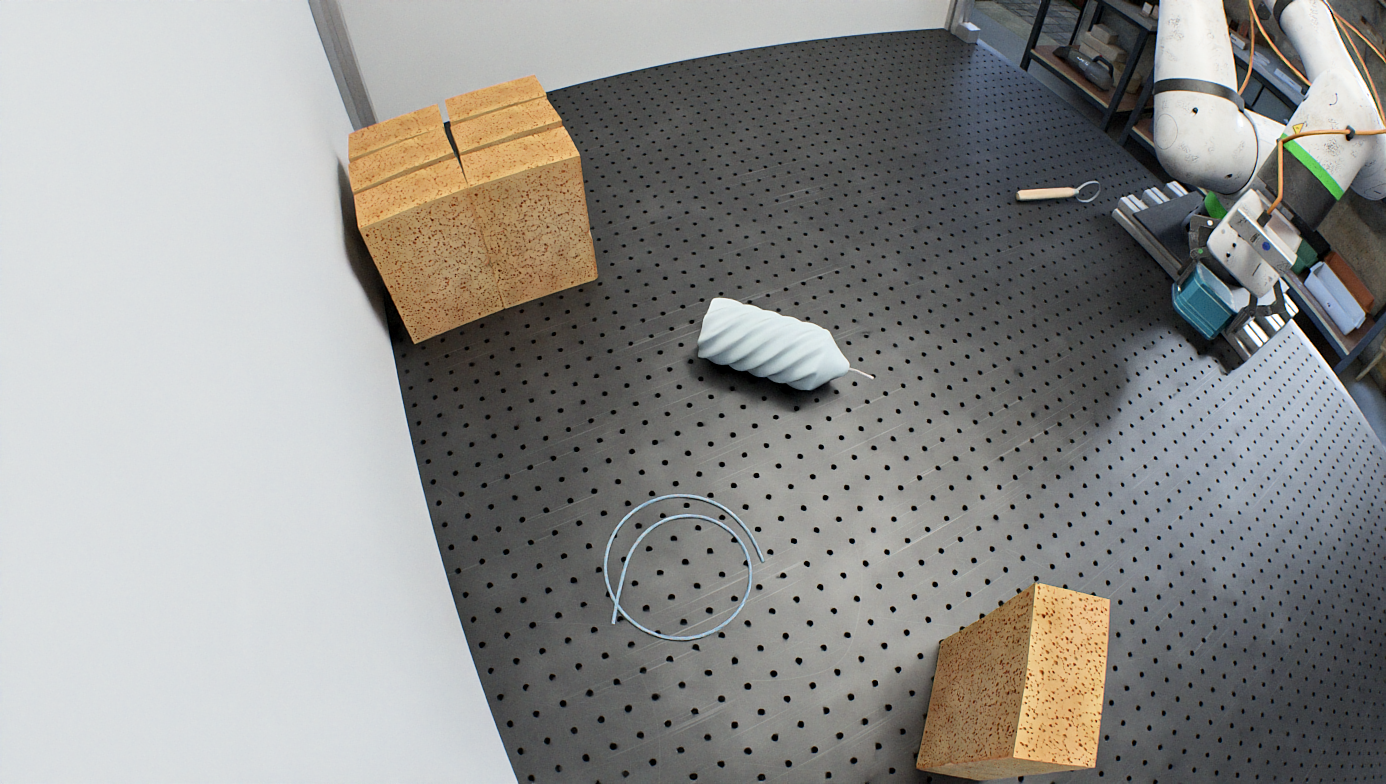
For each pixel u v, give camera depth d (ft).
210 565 0.591
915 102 3.368
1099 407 2.198
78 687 0.308
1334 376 2.360
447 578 1.808
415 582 1.454
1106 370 2.300
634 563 1.859
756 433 2.115
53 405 0.387
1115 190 3.031
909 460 2.065
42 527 0.332
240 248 0.983
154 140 0.684
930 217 2.764
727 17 3.409
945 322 2.407
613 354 2.285
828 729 1.591
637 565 1.856
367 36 2.567
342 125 2.503
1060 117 3.444
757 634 1.746
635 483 2.006
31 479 0.334
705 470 2.036
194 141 0.838
